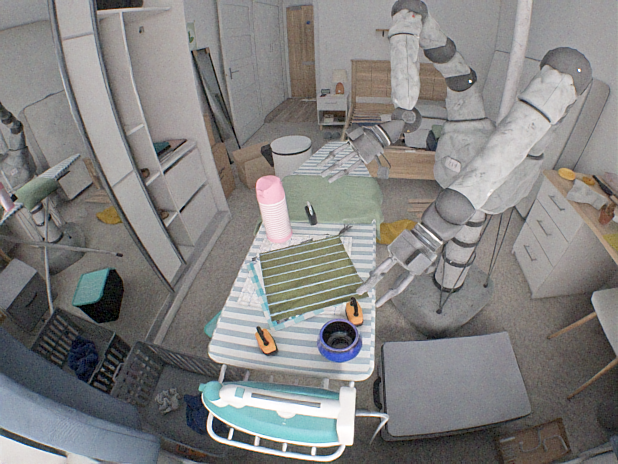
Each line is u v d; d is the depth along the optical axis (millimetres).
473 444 862
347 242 738
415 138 2867
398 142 3506
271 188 629
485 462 779
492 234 2052
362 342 473
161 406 893
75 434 161
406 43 604
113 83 1034
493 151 427
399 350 1035
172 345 1221
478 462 785
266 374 1165
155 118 1616
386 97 3815
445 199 492
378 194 945
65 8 501
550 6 1831
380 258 1854
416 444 892
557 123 693
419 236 500
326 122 3796
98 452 180
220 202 2070
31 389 144
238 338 496
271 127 3993
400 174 2332
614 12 1117
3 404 84
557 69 361
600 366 1058
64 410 164
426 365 972
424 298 1376
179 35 1267
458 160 930
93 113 817
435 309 1317
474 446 853
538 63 1975
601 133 1538
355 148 644
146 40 1261
